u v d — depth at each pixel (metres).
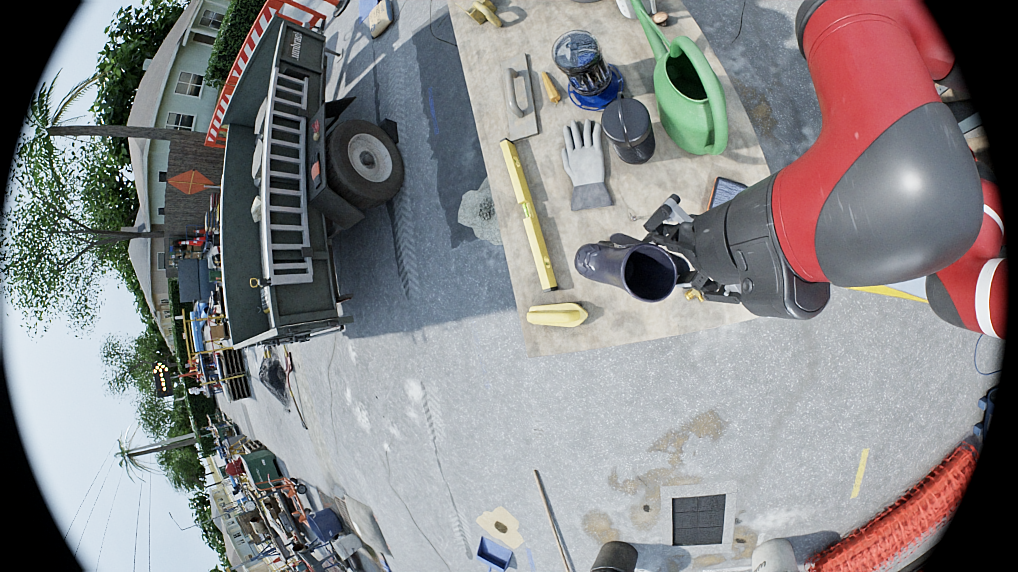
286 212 1.546
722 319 0.622
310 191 1.686
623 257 0.316
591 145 0.740
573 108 0.773
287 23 1.578
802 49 0.115
